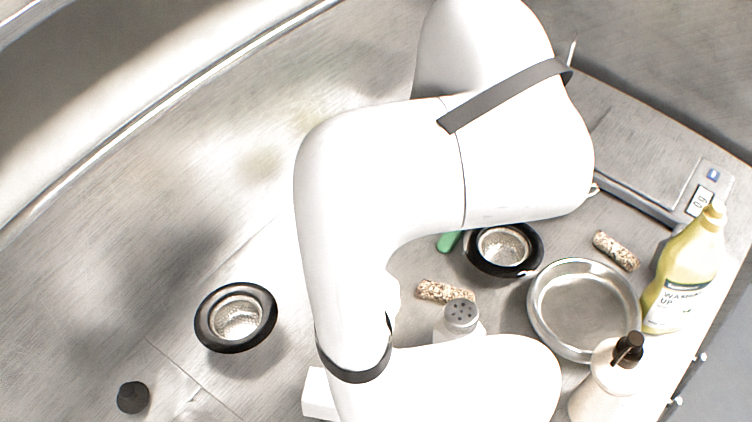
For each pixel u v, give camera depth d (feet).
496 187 1.047
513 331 2.627
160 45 1.892
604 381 2.054
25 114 1.665
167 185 2.327
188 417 2.654
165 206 2.392
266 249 2.924
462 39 1.046
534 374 1.518
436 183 1.035
